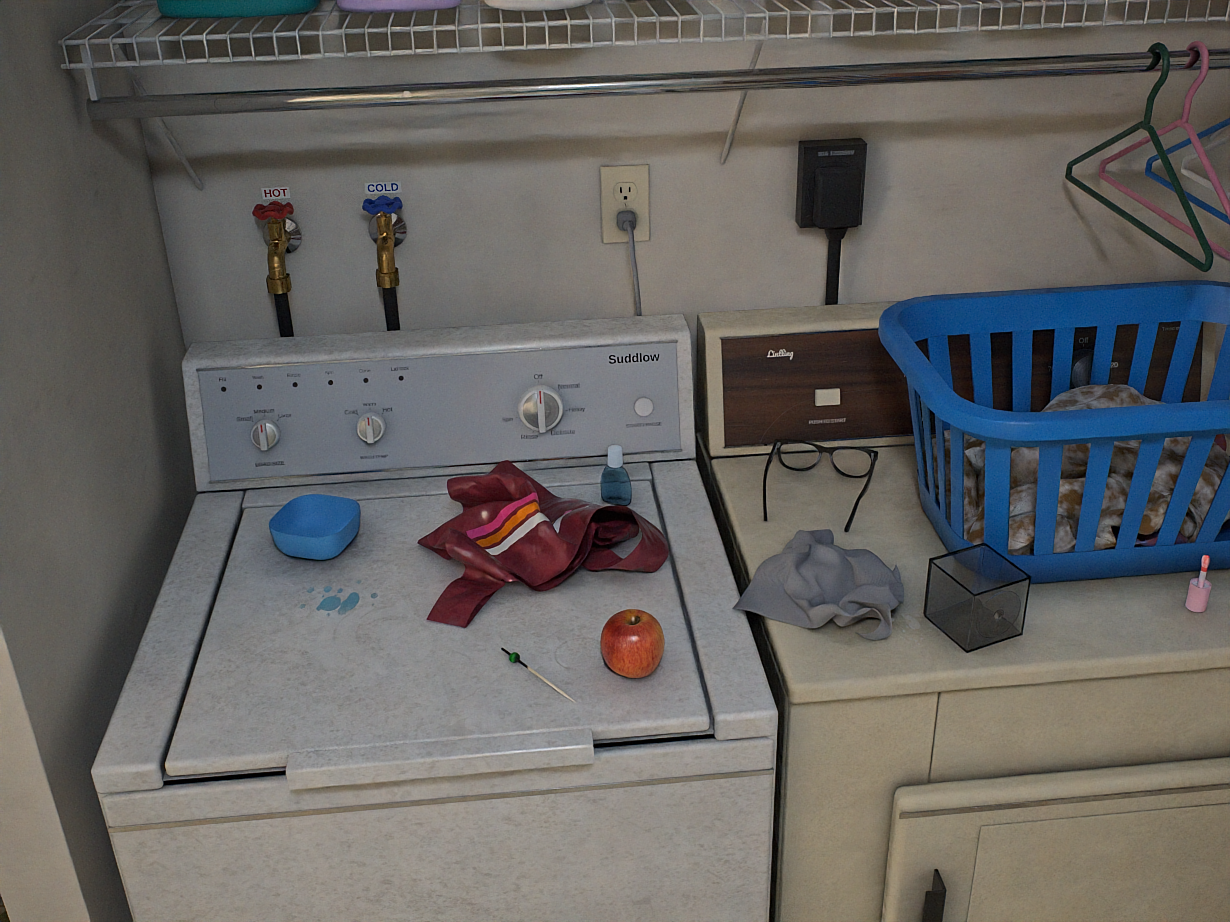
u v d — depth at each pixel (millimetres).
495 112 1791
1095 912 1513
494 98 1516
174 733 1302
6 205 1252
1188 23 1833
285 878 1342
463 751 1265
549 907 1401
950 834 1432
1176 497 1432
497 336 1758
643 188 1858
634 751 1313
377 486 1742
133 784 1264
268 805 1294
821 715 1379
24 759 1243
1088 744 1439
